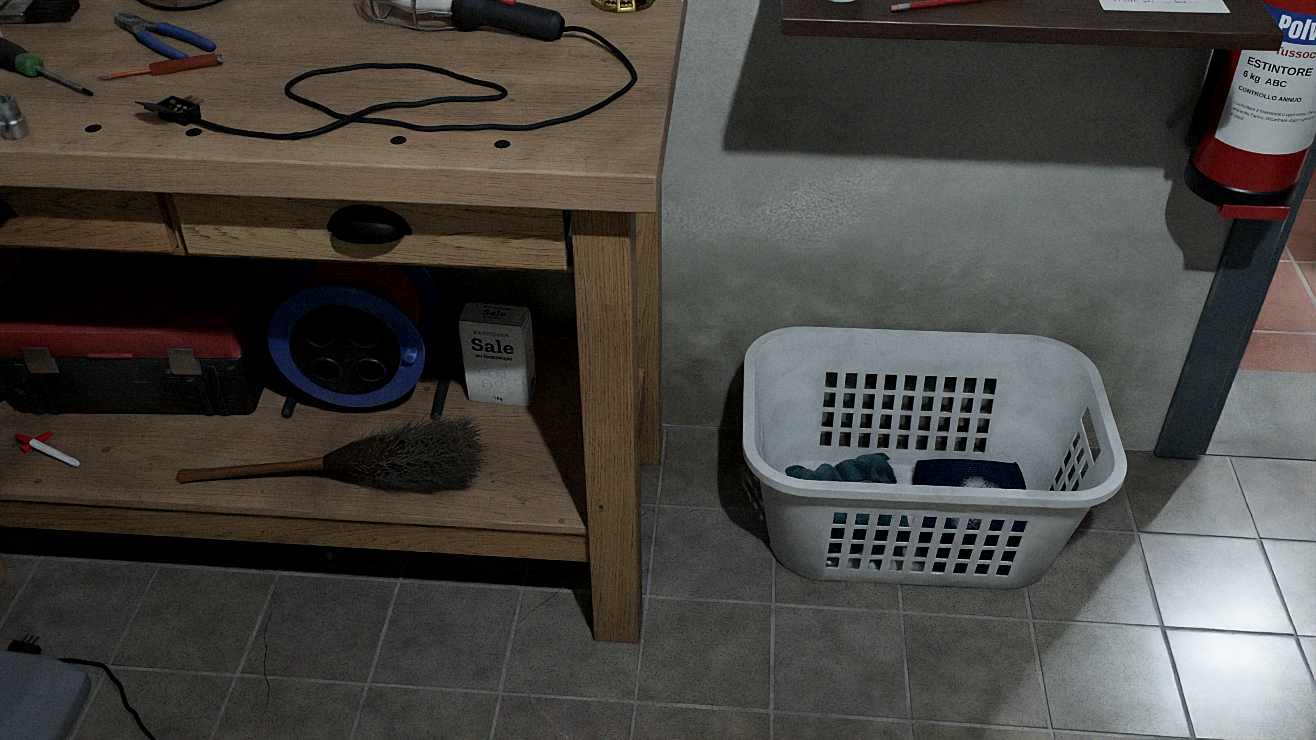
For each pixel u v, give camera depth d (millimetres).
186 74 1571
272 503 1884
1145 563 2111
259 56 1608
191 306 1956
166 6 1697
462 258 1546
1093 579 2083
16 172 1451
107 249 1601
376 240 1507
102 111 1500
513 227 1510
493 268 1569
